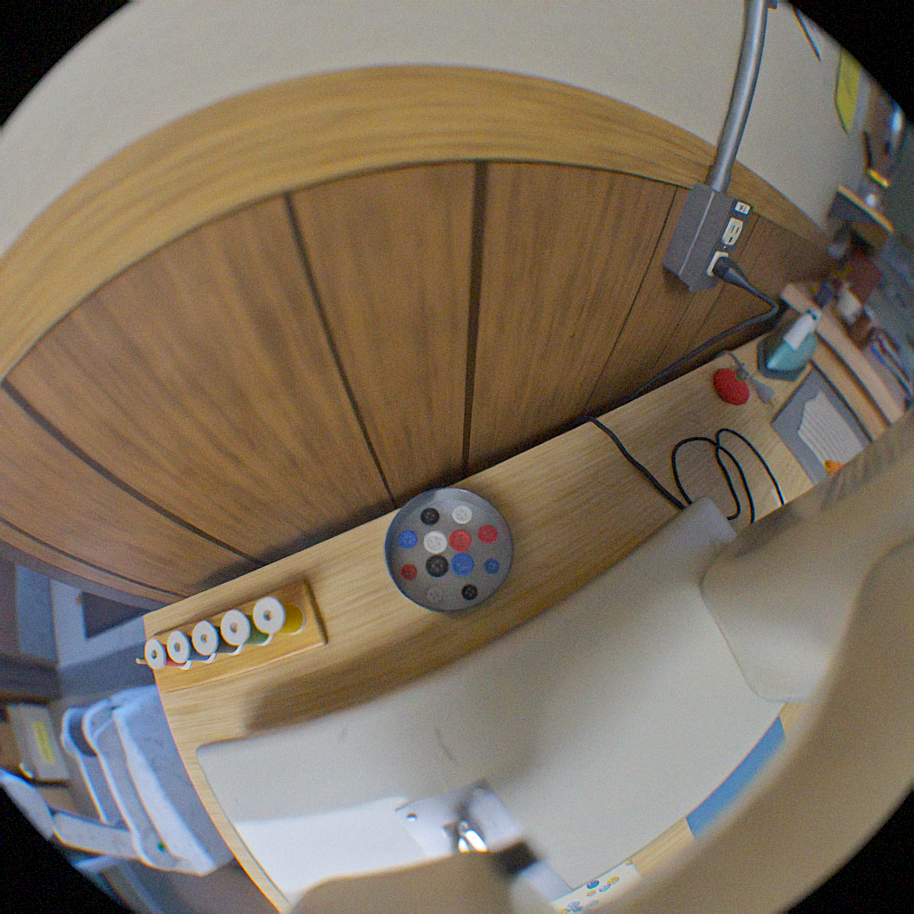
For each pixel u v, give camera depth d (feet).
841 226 1.221
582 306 0.875
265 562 1.217
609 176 0.515
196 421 0.561
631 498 1.049
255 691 0.692
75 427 0.360
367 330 0.628
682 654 0.565
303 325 0.543
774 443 1.196
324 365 0.644
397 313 0.630
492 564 0.918
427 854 0.332
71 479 0.414
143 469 0.550
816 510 0.345
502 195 0.493
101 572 0.669
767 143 0.438
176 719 0.579
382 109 0.279
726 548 0.631
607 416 1.238
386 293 0.578
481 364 0.894
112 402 0.397
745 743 0.399
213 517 0.824
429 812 0.398
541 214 0.559
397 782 0.438
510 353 0.912
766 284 1.400
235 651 0.709
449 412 1.010
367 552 0.948
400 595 0.883
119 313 0.306
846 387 1.480
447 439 1.135
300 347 0.578
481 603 0.849
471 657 0.614
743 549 0.521
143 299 0.321
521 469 1.106
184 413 0.528
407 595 0.846
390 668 0.771
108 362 0.344
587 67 0.274
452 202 0.472
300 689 0.715
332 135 0.286
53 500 0.397
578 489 1.067
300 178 0.321
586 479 1.088
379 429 0.912
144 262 0.281
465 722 0.518
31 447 0.289
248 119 0.208
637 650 0.583
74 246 0.171
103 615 2.487
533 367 1.024
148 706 1.518
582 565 0.930
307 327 0.551
